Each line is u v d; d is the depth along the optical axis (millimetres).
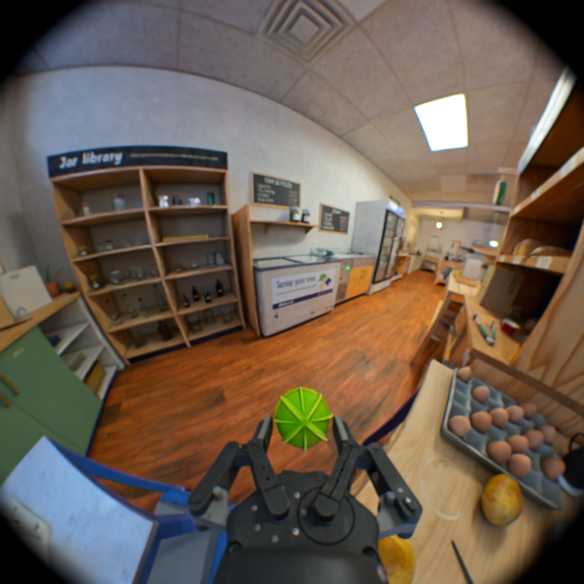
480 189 1942
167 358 1250
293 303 1648
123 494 283
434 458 156
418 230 5973
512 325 301
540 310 338
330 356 1409
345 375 1190
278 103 1160
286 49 508
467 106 553
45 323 492
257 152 1350
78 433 346
